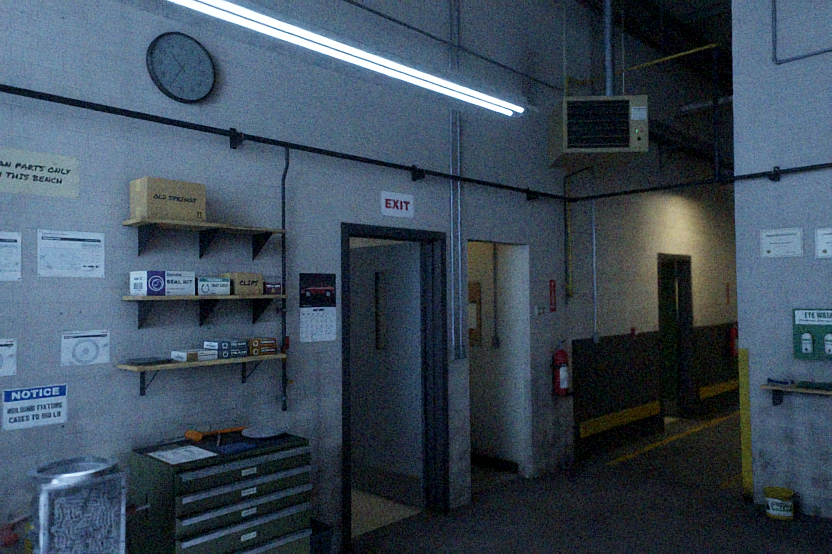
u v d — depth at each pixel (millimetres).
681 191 8026
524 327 5594
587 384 6235
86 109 2994
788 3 4785
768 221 4851
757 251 4902
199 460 2851
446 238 4795
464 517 4603
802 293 4686
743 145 4984
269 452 3406
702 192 8527
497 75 5313
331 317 3985
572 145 4870
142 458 2973
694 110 8392
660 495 5078
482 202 5122
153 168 3209
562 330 5936
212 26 2646
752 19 4957
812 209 4649
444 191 4793
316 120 3948
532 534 4270
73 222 2939
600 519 4546
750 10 4968
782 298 4777
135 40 3167
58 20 2924
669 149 7793
